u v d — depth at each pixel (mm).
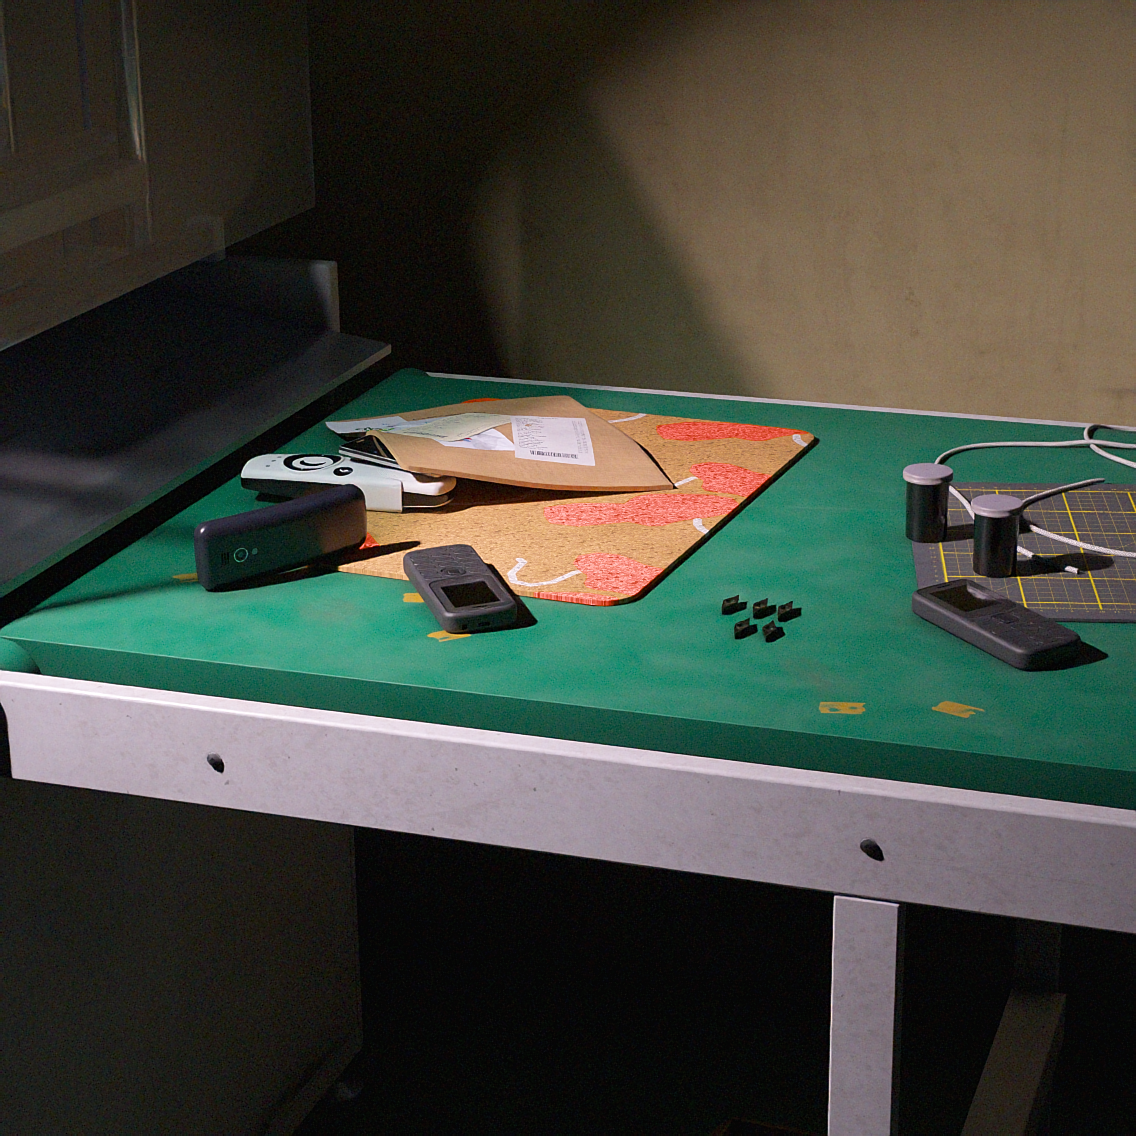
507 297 2634
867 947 1472
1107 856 1405
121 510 1852
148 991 2102
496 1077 2654
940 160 2440
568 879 2838
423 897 2910
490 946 2901
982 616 1629
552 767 1503
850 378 2540
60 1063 1968
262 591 1741
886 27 2416
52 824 1920
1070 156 2398
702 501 1907
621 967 2853
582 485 1914
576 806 1506
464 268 2639
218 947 2225
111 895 2023
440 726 1536
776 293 2537
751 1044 2712
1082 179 2402
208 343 2247
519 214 2600
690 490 1933
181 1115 2186
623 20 2498
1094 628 1653
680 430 2089
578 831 1511
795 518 1879
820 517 1880
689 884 2789
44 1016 1937
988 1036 2722
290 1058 2403
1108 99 2370
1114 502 1897
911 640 1636
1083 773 1447
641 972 2846
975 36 2391
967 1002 2724
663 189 2541
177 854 2129
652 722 1528
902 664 1597
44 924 1923
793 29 2446
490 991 2830
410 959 2903
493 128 2579
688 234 2547
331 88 2623
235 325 2307
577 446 1990
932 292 2484
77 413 2034
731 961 2803
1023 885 1427
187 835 2144
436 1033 2743
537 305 2626
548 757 1501
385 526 1859
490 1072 2664
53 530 1801
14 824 1865
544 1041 2724
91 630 1673
